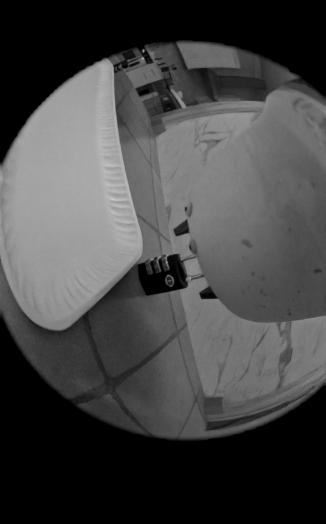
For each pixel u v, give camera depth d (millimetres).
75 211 65
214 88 1554
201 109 342
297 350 160
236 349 197
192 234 53
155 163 302
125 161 154
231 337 207
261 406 99
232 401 150
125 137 161
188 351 191
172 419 57
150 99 940
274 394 120
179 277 124
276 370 158
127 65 71
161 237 228
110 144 97
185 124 372
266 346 185
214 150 314
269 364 169
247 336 201
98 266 73
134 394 54
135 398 51
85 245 70
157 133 380
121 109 150
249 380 166
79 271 59
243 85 1498
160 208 261
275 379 148
